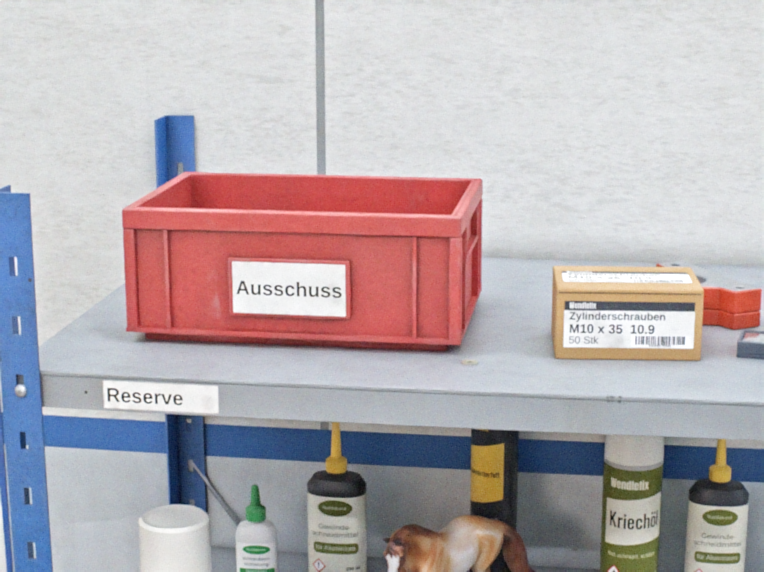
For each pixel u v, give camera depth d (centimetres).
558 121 167.3
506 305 149.9
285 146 172.6
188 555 133.8
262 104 172.0
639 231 168.5
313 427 179.5
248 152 173.4
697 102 164.5
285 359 132.0
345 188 150.6
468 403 123.6
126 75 173.7
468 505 178.6
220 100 172.6
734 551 166.1
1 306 127.5
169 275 135.6
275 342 136.4
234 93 172.2
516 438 168.8
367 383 125.2
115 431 183.6
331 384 125.0
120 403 128.3
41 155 177.4
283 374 127.7
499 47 166.5
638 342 130.8
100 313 147.4
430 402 124.0
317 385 125.2
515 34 165.9
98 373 128.1
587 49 165.1
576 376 126.8
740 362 130.4
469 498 178.4
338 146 171.7
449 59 167.6
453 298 131.7
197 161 174.6
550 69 166.2
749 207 166.1
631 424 121.8
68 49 174.1
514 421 123.3
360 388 124.7
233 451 181.7
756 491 172.9
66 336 139.3
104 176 176.7
